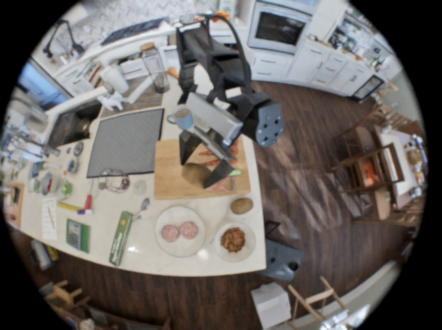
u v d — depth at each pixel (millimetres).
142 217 493
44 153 536
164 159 535
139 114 629
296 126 1696
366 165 1054
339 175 1489
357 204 1356
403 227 1137
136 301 1018
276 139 202
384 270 888
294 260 909
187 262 446
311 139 1641
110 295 1003
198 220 481
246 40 1232
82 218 475
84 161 562
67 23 559
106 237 458
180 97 657
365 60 1162
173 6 1021
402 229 1128
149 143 582
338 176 1484
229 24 138
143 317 947
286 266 896
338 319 488
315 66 1450
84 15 619
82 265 1088
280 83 1965
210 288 1120
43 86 960
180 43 250
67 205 485
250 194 526
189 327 939
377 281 807
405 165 735
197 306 1043
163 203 512
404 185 658
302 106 1821
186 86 574
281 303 977
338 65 1298
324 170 1508
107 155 565
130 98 676
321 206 1371
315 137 1654
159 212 501
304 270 1146
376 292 653
